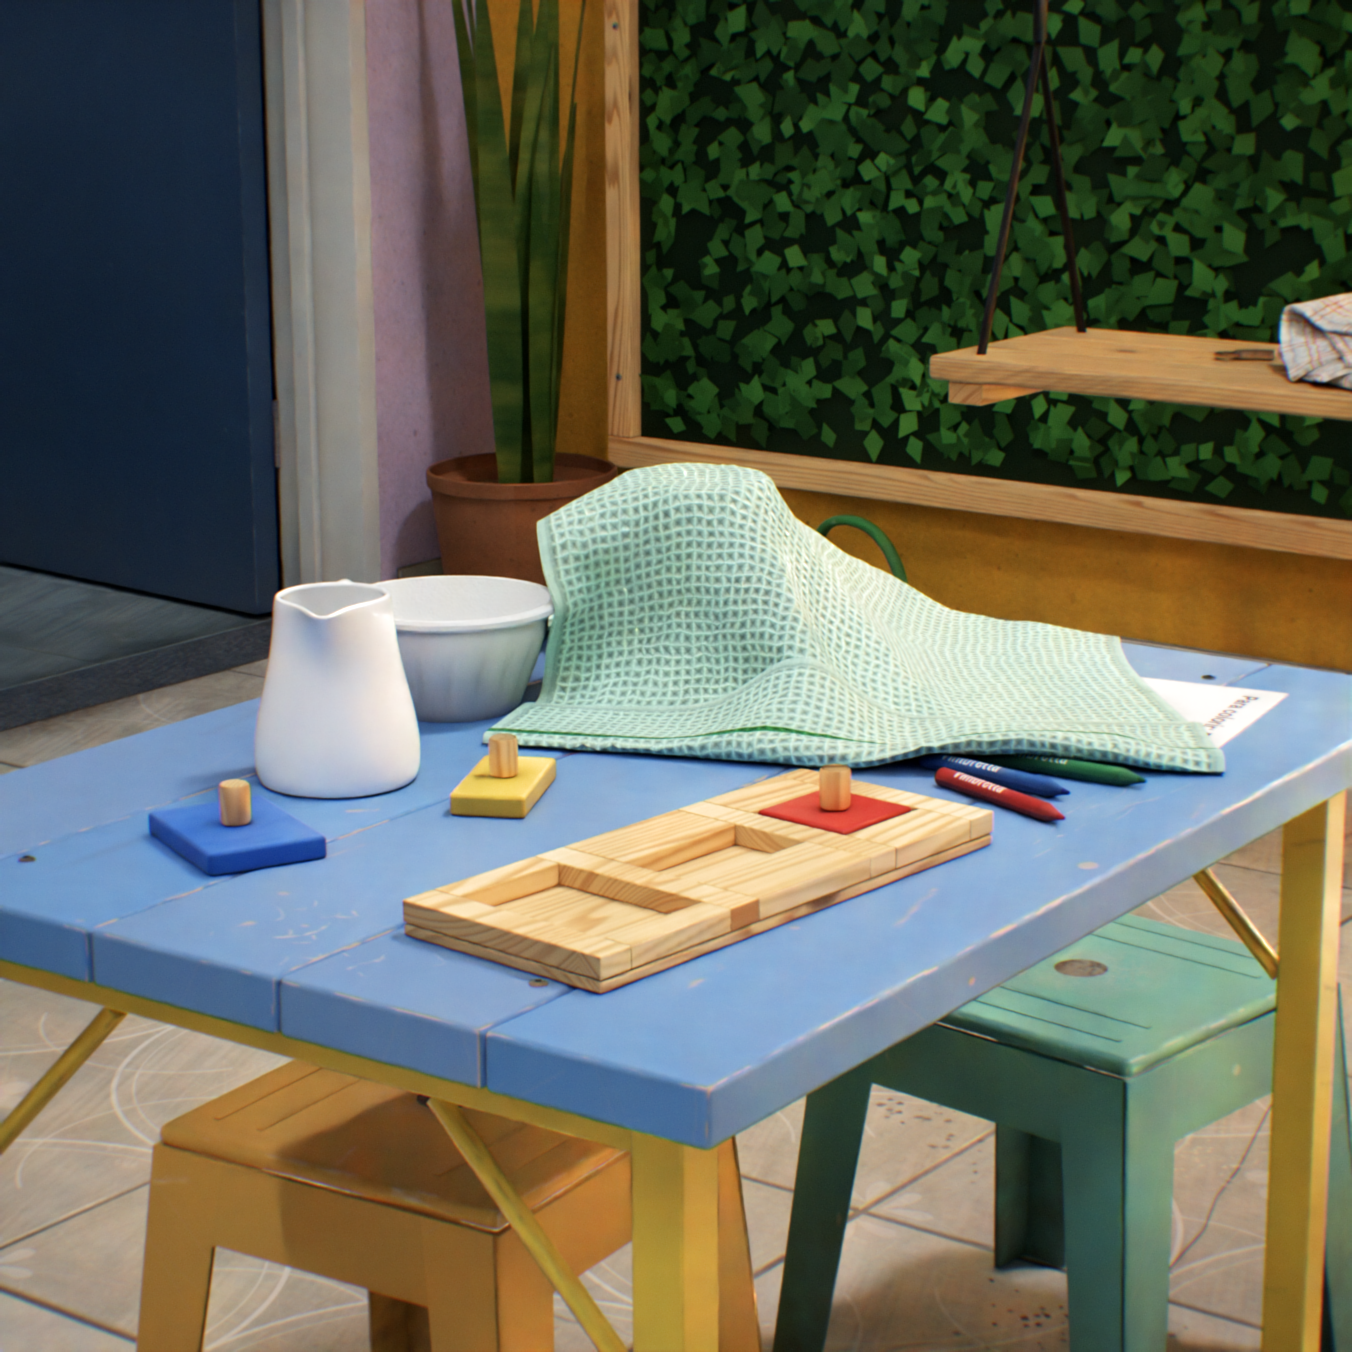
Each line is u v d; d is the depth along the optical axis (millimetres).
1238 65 3463
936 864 1348
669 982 1204
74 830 1410
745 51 3869
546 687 1620
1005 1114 1842
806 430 3914
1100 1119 1795
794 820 1362
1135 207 3578
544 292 3950
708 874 1319
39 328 4356
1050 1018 1849
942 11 3684
